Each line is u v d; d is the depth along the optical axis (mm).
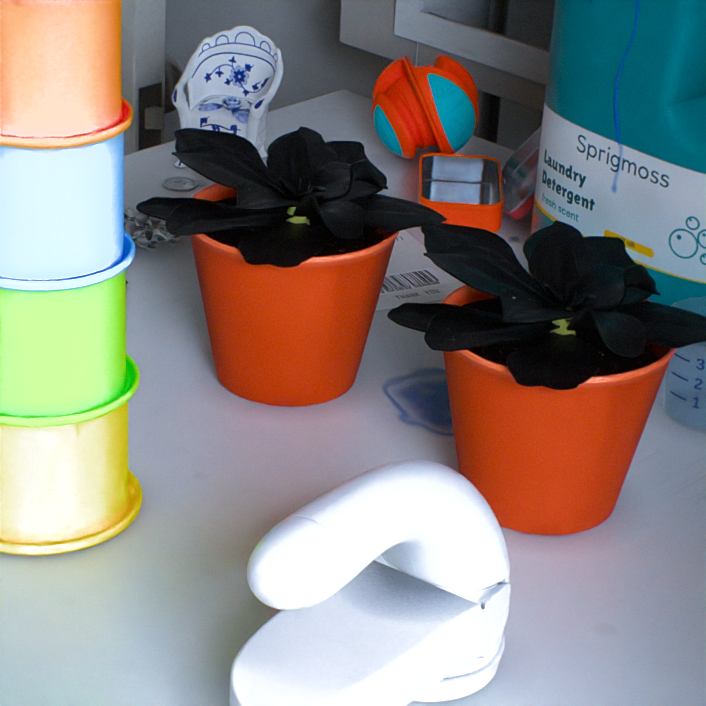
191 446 1083
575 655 930
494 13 1582
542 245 1018
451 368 1000
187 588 962
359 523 806
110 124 919
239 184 1093
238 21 1870
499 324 991
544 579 985
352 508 808
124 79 1665
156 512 1021
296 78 1840
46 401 950
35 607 941
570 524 1017
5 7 874
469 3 1617
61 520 978
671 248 1208
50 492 969
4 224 915
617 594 977
